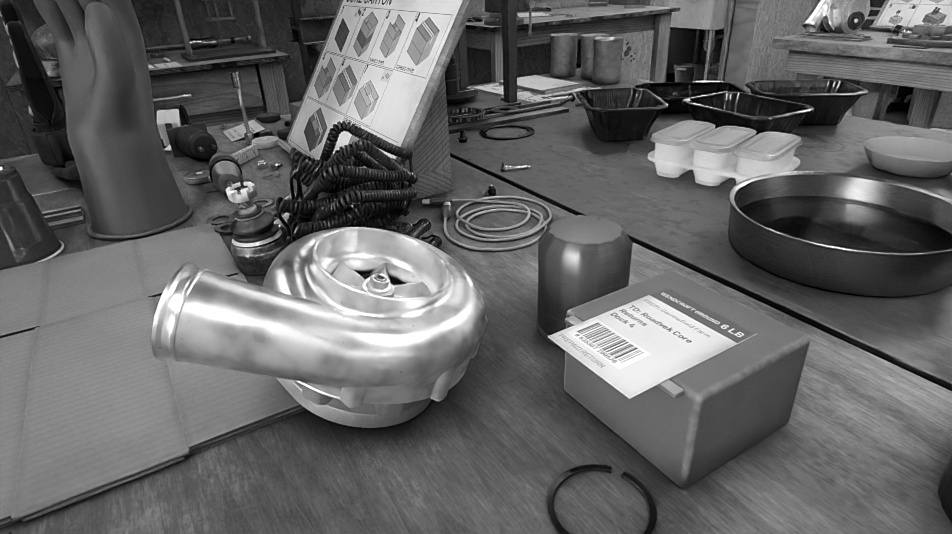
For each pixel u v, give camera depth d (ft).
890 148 3.021
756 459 1.275
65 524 1.199
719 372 1.158
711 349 1.221
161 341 1.055
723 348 1.223
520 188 2.910
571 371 1.441
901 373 1.509
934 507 1.148
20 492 1.249
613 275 1.551
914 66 6.286
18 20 3.090
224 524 1.183
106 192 2.432
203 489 1.266
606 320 1.336
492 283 2.024
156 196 2.528
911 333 1.662
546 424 1.398
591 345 1.252
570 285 1.563
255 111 7.588
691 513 1.159
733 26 15.076
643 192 2.739
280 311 1.099
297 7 7.954
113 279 2.119
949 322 1.702
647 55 13.095
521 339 1.717
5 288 2.092
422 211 2.645
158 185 2.532
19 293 2.054
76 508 1.234
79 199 2.989
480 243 2.317
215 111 7.216
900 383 1.475
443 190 2.841
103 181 2.415
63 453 1.346
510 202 2.663
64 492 1.244
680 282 1.481
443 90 2.643
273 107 7.567
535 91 4.908
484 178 3.013
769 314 1.779
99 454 1.339
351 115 2.991
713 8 16.645
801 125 3.657
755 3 14.416
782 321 1.743
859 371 1.523
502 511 1.182
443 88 2.639
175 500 1.242
